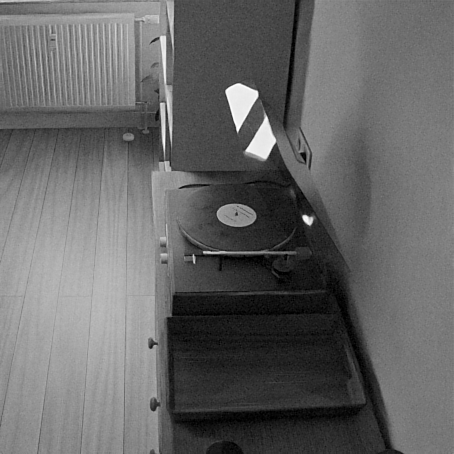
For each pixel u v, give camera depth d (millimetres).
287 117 2144
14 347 2541
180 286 1456
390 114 1238
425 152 1078
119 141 3961
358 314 1427
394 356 1203
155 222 1829
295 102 2028
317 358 1379
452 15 957
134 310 2721
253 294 1435
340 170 1571
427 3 1047
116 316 2691
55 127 4117
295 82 2022
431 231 1053
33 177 3623
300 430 1225
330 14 1622
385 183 1270
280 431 1225
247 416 1238
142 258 3015
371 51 1334
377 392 1285
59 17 3645
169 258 1548
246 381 1331
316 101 1782
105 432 2193
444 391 977
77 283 2870
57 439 2167
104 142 3953
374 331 1320
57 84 3858
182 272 1497
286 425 1237
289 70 2100
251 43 1999
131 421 2234
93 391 2352
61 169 3692
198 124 2146
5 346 2545
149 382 2387
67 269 2952
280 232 1588
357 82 1432
